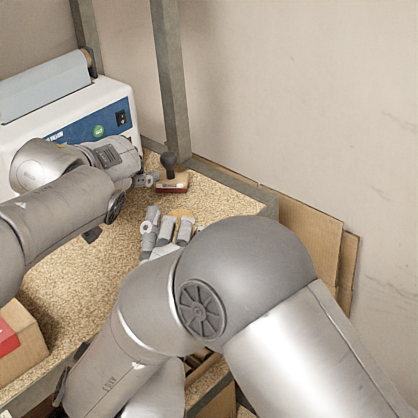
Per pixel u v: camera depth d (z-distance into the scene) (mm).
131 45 1269
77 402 509
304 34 1086
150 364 433
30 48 1074
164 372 573
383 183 1135
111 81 1002
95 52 1135
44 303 800
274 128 1284
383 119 1056
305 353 310
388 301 1297
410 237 1153
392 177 1110
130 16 1231
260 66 1216
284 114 1239
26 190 618
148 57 1324
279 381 312
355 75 1050
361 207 1213
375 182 1149
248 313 319
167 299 364
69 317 776
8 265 424
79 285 827
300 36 1096
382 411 304
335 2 996
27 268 468
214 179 1031
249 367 321
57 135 900
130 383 461
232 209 953
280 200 1198
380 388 313
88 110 932
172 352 393
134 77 1316
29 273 855
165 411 545
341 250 1233
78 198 556
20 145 855
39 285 832
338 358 312
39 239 480
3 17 1001
